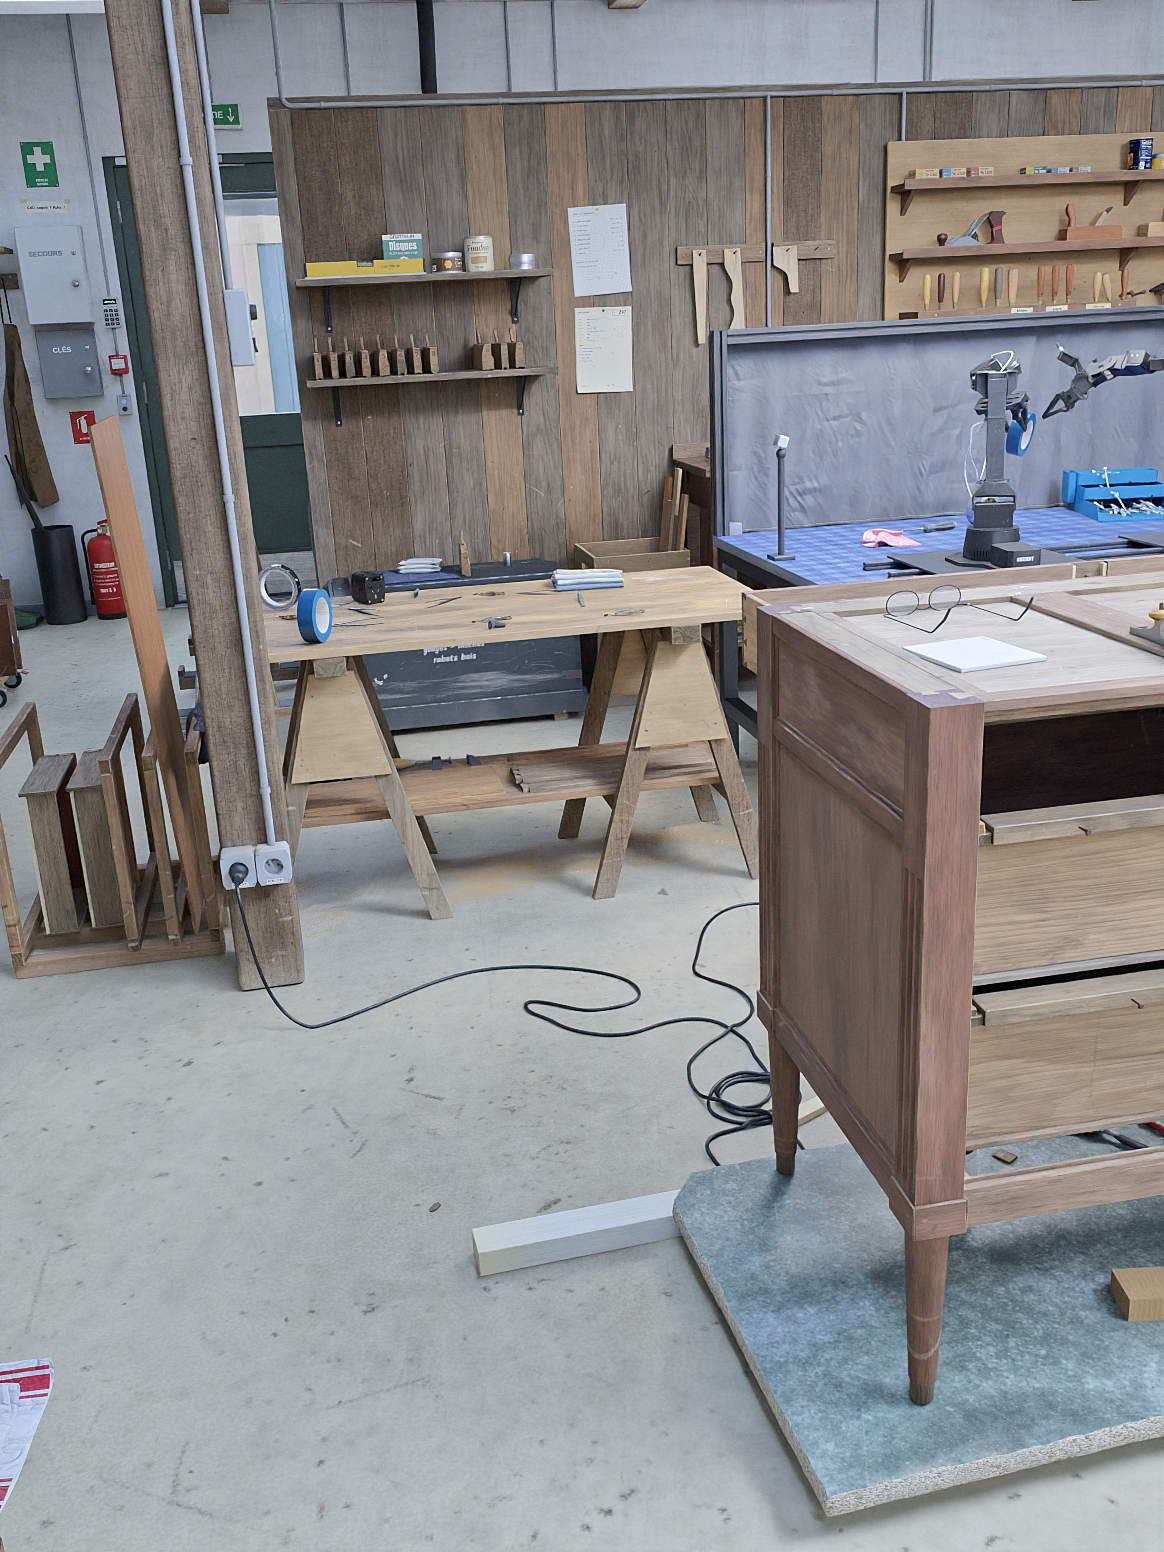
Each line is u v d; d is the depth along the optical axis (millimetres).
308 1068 2710
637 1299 2029
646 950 3137
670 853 3693
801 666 1814
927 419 4234
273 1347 1972
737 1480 1708
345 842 3893
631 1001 2892
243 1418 1846
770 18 7125
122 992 3067
